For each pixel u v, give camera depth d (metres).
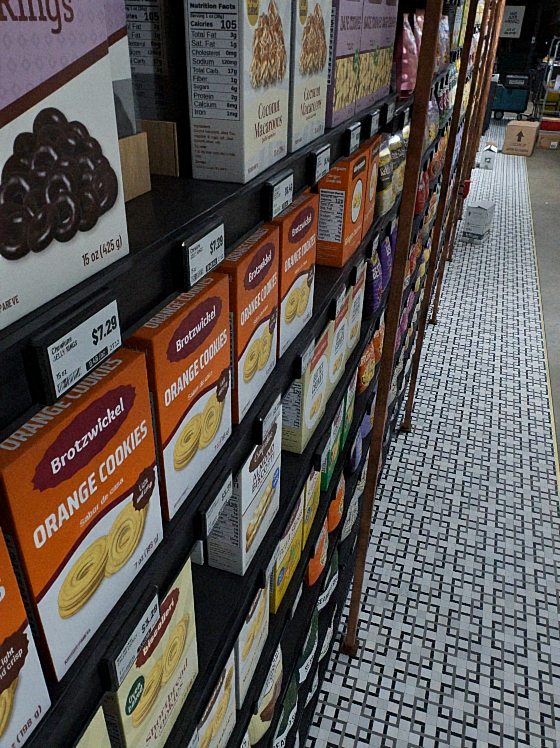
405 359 2.938
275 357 0.733
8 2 0.246
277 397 0.691
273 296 0.676
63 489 0.348
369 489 1.662
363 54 0.889
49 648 0.369
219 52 0.478
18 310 0.286
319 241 1.021
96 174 0.322
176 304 0.473
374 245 1.191
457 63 3.197
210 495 0.542
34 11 0.260
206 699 0.676
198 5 0.465
